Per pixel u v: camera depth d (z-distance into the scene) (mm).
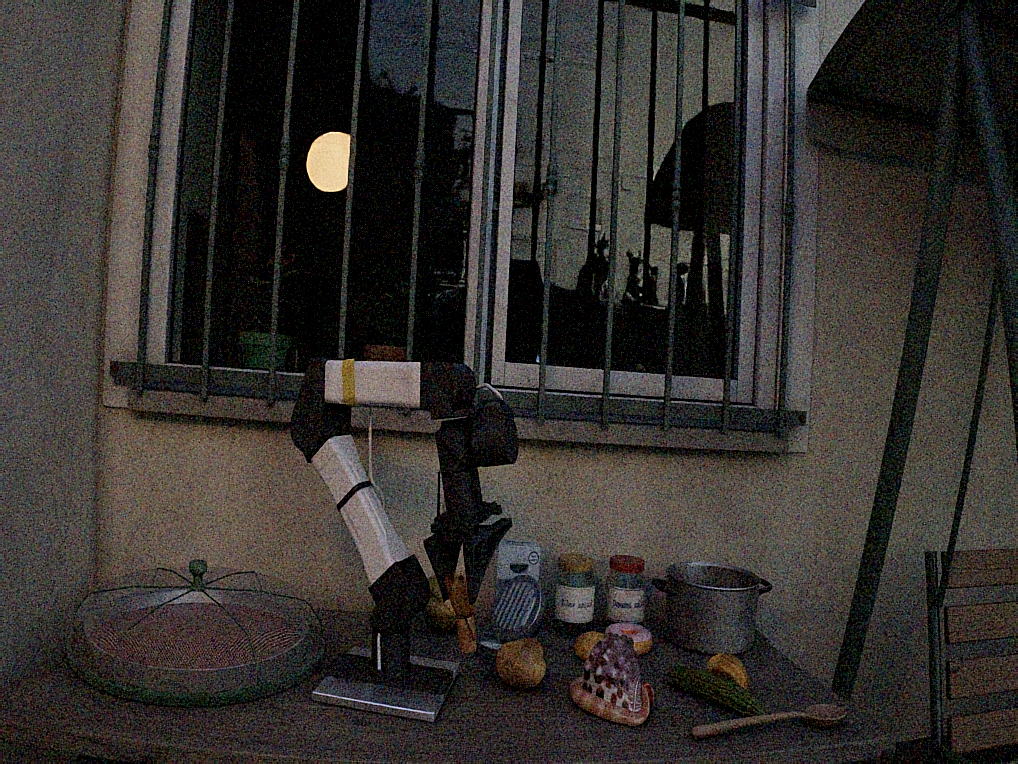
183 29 1432
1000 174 1023
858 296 1660
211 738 914
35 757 1117
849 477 1664
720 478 1615
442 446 1081
